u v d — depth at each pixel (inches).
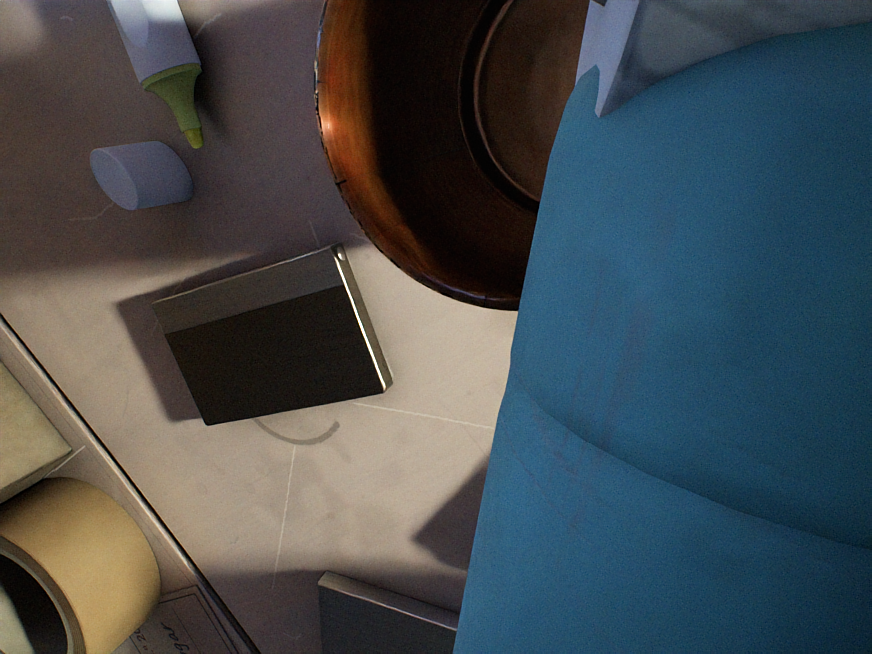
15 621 15.05
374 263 9.77
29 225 12.40
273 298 10.28
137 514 14.26
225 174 10.27
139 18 9.16
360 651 12.36
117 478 14.11
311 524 12.27
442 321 9.66
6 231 12.70
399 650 11.93
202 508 13.35
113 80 10.48
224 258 10.87
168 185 10.14
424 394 10.24
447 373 9.94
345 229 9.76
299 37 9.00
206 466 12.86
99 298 12.37
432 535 11.19
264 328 10.57
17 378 14.21
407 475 10.95
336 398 10.49
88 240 11.95
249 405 11.30
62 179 11.66
